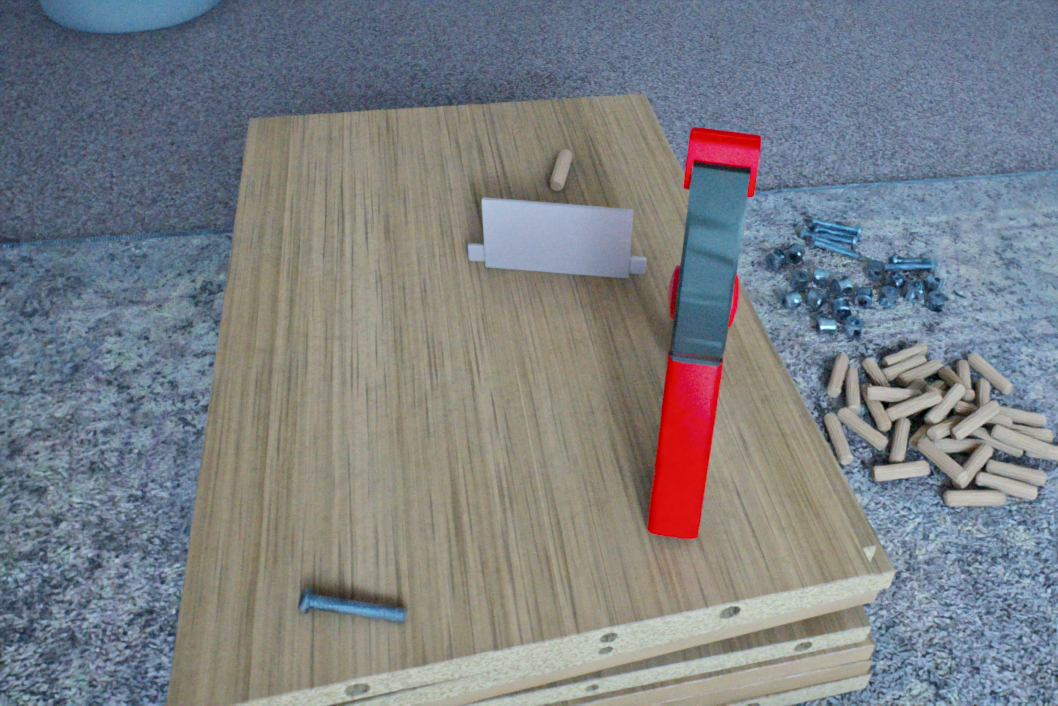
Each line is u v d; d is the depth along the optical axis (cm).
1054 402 69.7
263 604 38.4
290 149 63.8
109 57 99.5
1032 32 122.6
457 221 59.1
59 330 67.7
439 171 63.2
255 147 63.7
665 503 40.7
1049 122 104.2
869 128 100.2
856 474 63.0
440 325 51.7
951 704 51.2
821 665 48.7
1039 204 89.9
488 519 42.3
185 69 98.8
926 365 70.2
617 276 55.9
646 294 55.1
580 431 46.7
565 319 52.9
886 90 107.1
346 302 52.6
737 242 35.4
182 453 60.1
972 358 71.4
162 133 89.3
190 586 38.7
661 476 40.2
